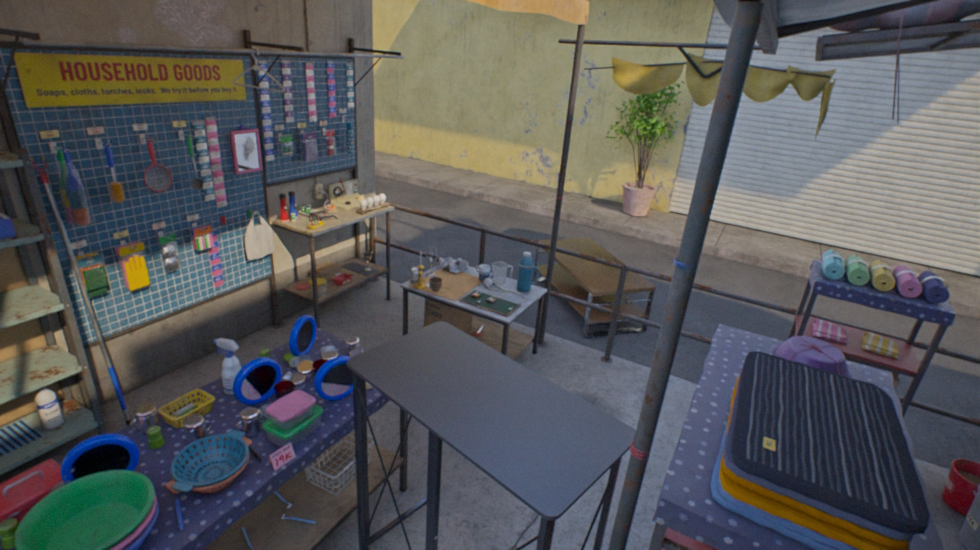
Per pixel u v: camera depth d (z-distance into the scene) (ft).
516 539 8.292
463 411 5.732
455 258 18.835
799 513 3.687
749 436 4.003
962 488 9.448
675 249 21.782
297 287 13.363
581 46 10.886
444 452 9.912
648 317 14.769
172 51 9.640
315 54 10.593
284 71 11.749
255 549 6.912
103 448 5.422
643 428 4.393
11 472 8.650
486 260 18.911
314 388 7.427
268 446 6.332
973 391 13.532
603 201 26.265
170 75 9.653
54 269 7.985
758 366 4.960
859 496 3.522
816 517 3.641
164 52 9.525
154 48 7.967
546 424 5.651
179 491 5.322
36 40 6.738
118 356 10.334
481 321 13.777
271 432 6.252
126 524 4.970
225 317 12.285
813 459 3.827
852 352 9.218
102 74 8.712
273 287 13.149
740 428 4.084
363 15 13.597
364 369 6.292
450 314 12.360
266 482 5.848
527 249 20.300
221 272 11.677
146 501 5.029
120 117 9.142
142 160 9.630
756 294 18.154
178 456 5.668
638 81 11.837
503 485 4.840
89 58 8.497
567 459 5.193
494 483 9.315
